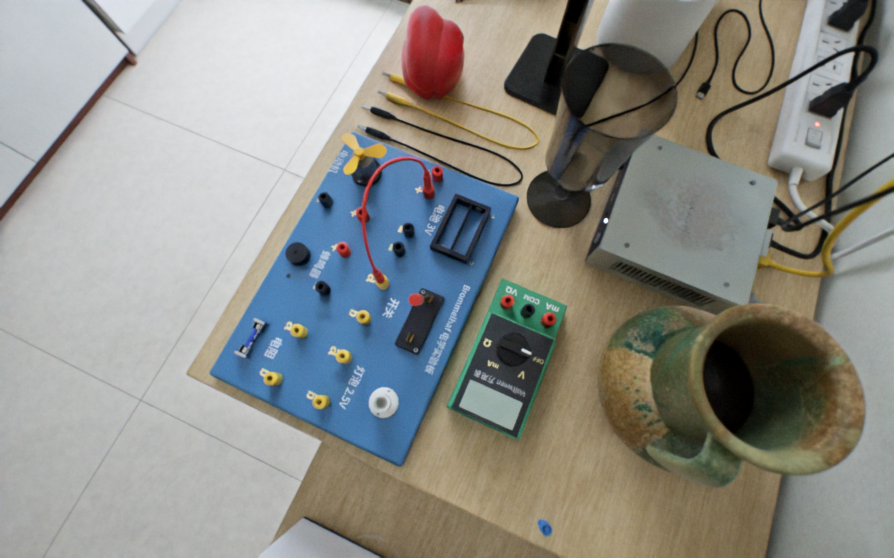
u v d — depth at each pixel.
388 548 0.461
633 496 0.368
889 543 0.286
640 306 0.417
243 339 0.389
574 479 0.372
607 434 0.383
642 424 0.314
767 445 0.263
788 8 0.527
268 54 1.412
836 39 0.476
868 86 0.507
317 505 0.472
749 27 0.513
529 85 0.483
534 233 0.438
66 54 1.181
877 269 0.390
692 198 0.395
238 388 0.378
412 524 0.467
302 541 0.407
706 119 0.479
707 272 0.374
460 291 0.403
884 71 0.488
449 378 0.396
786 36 0.514
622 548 0.357
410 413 0.372
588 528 0.361
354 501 0.474
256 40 1.428
